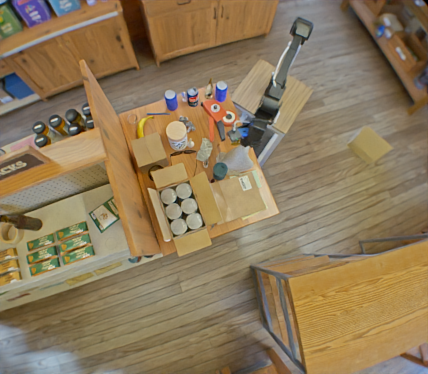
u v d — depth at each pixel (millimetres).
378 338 1059
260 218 1298
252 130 898
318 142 2322
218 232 1279
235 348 1938
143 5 1818
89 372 1874
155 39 2108
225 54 2517
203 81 2443
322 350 1050
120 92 2407
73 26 1707
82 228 1043
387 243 2128
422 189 2242
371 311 1086
